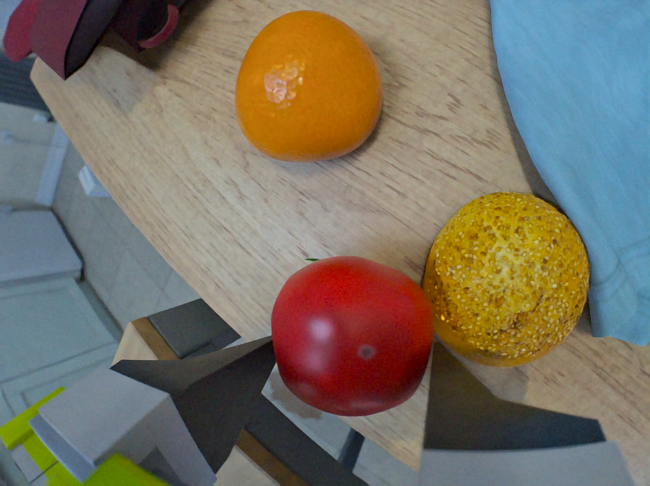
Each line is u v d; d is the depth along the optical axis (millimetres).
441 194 133
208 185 172
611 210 102
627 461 101
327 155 124
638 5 69
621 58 82
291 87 97
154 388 69
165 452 61
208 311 223
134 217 196
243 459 142
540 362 121
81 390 66
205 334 202
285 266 159
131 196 197
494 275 95
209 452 76
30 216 1287
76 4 109
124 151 198
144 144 190
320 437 1004
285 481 141
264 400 189
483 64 121
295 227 156
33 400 699
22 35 135
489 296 97
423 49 130
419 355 89
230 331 227
